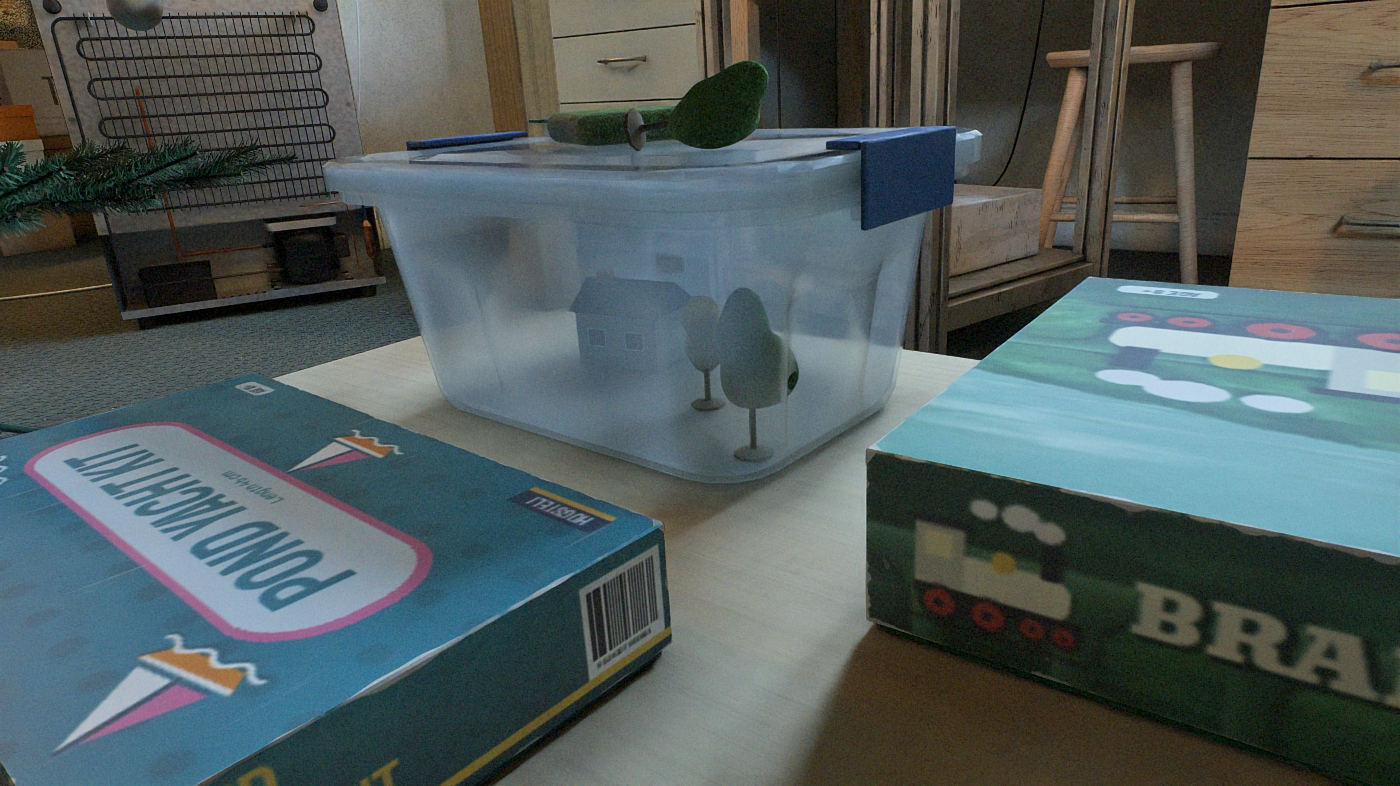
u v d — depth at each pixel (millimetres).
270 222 2051
